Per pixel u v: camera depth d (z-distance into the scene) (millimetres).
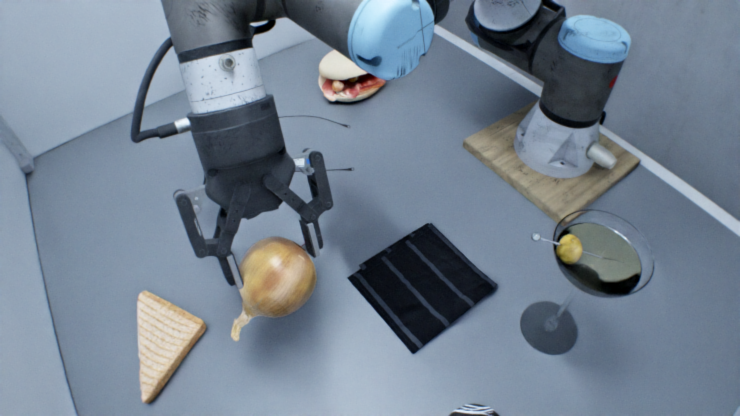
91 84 709
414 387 461
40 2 579
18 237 541
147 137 330
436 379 466
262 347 494
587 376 460
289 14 338
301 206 405
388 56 286
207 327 511
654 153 1172
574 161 608
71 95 699
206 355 489
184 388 464
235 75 324
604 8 1085
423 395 456
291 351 491
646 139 1173
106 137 745
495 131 695
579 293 526
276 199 392
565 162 617
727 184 1024
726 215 598
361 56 294
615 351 476
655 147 1161
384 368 476
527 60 565
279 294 392
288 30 883
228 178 364
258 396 459
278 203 394
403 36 283
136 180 672
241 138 335
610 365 466
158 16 708
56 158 716
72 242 597
